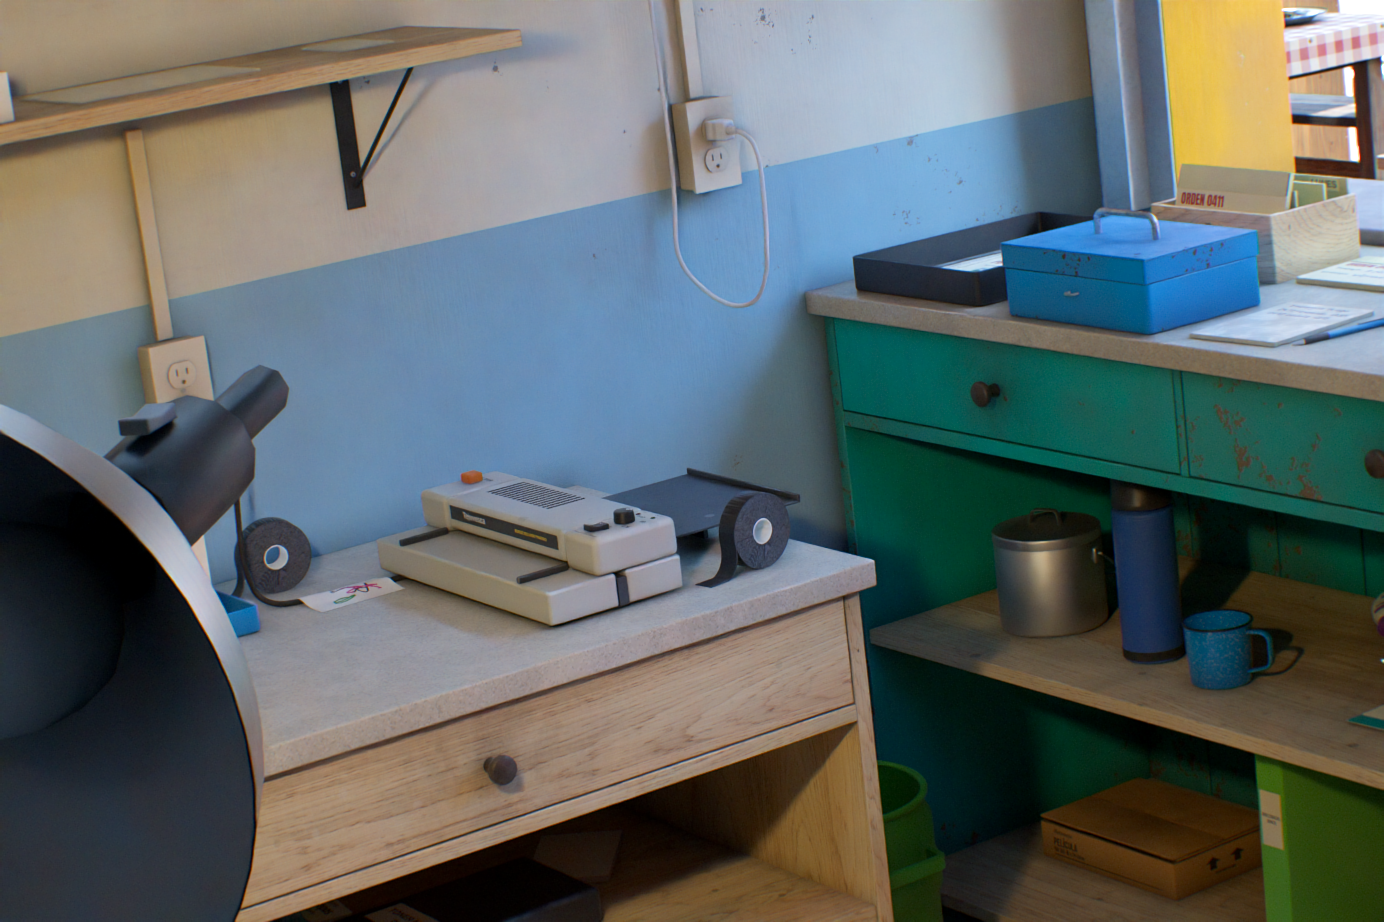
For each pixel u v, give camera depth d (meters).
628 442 3.942
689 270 3.961
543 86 3.805
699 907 3.557
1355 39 7.607
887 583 4.160
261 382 1.263
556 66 3.812
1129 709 3.742
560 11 3.806
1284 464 3.420
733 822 3.713
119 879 1.090
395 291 3.724
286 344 3.651
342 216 3.671
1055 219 4.161
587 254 3.872
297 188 3.633
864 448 4.109
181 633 1.108
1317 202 3.788
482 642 3.279
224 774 1.063
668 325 3.954
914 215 4.154
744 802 3.683
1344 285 3.693
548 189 3.828
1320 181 3.851
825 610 3.403
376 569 3.616
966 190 4.199
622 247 3.900
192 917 1.052
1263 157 4.296
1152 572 3.837
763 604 3.335
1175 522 4.313
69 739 1.129
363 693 3.152
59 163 3.461
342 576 3.603
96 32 3.466
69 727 1.131
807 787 3.564
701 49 3.930
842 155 4.075
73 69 3.456
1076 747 4.392
